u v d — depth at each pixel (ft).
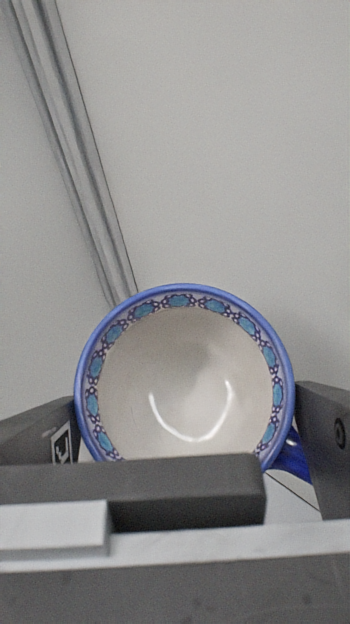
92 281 1.171
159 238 0.979
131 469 0.240
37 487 0.234
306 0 0.470
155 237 0.988
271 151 0.628
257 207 0.717
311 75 0.519
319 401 0.455
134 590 0.208
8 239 0.935
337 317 0.750
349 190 0.582
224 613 0.199
